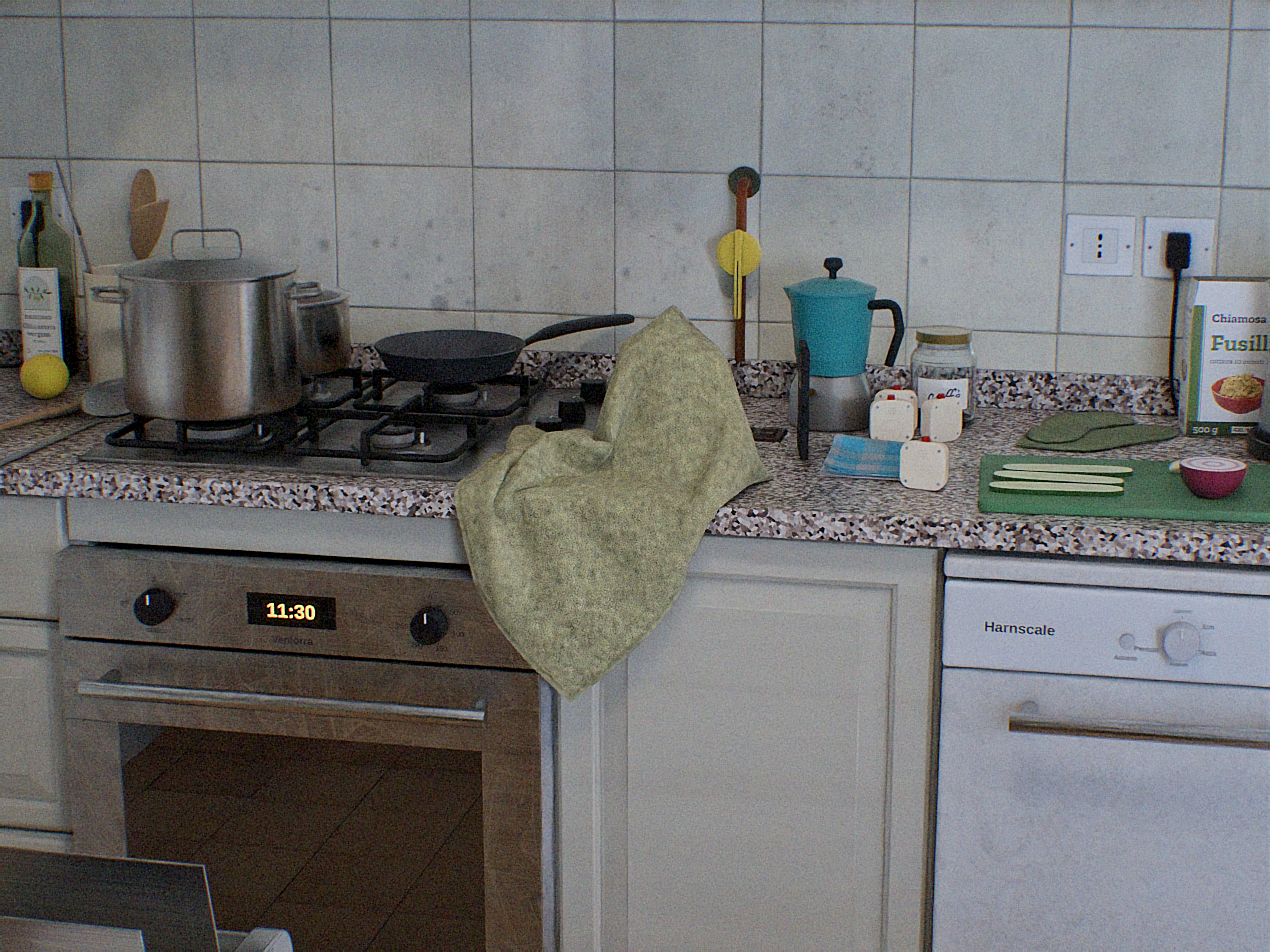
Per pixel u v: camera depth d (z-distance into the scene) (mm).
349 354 3054
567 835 2694
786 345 3086
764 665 2593
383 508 2615
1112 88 2914
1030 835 2531
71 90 3214
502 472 2587
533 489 2576
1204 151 2909
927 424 2818
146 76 3185
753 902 2667
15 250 3292
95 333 3121
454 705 2637
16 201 3264
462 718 2572
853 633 2561
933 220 3003
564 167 3091
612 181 3082
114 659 2717
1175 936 2524
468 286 3161
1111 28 2898
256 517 2679
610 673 2641
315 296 2776
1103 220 2949
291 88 3145
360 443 2685
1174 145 2915
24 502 2739
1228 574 2418
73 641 2723
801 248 3050
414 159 3133
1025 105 2943
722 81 3018
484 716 2572
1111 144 2932
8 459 2734
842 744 2596
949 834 2551
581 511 2559
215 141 3187
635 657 2624
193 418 2723
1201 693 2451
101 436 2867
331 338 3003
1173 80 2896
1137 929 2531
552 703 2678
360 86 3124
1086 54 2911
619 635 2573
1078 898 2537
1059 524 2459
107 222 3251
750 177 3033
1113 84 2913
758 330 3091
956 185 2986
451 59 3088
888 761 2591
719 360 2623
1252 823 2474
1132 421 2921
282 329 2757
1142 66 2900
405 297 3184
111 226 3251
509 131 3095
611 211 3092
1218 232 2932
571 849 2697
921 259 3019
